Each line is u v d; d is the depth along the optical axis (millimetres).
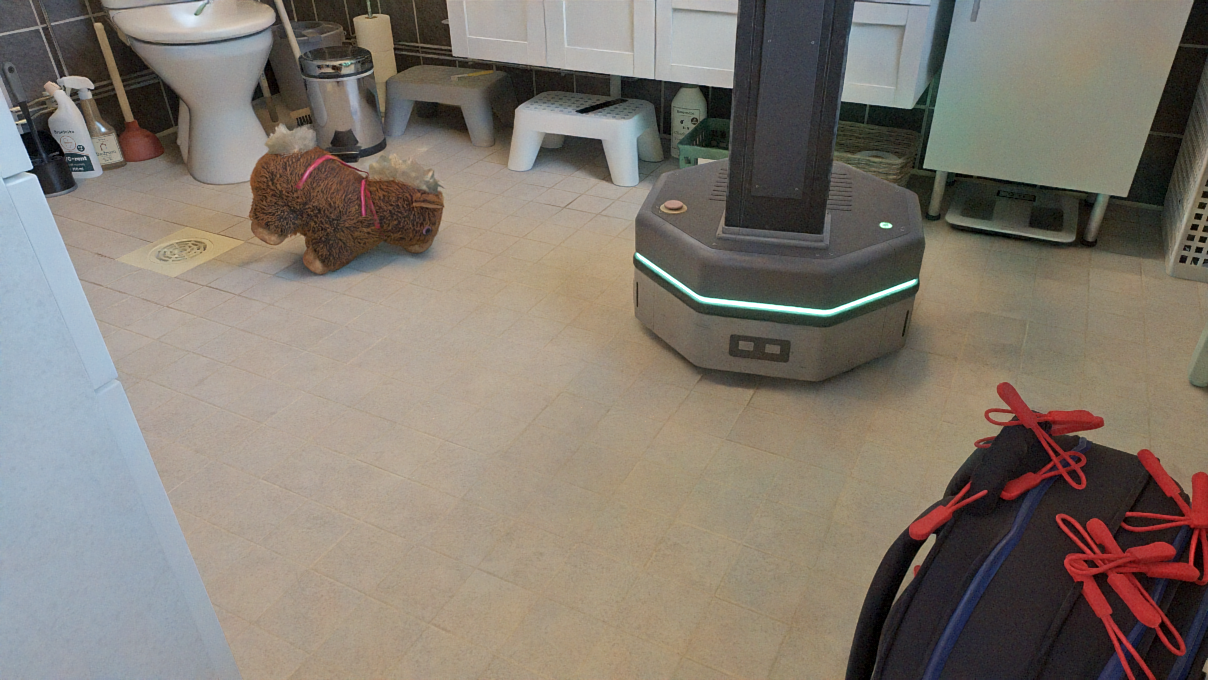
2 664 503
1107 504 600
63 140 2297
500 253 1898
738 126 1264
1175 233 1740
